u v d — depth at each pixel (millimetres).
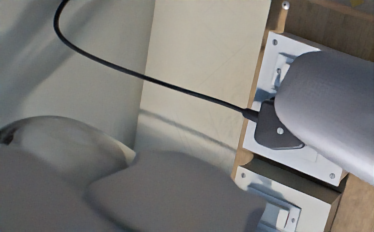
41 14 452
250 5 557
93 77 541
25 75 460
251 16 560
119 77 580
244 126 464
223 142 614
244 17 563
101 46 535
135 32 577
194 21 582
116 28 546
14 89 455
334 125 93
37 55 464
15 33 435
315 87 95
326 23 416
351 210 456
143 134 645
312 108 95
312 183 454
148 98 628
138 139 650
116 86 580
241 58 578
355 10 500
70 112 529
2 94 445
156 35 601
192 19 582
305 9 418
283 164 463
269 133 395
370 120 92
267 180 434
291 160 423
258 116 394
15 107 463
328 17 414
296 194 430
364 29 409
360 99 92
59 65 492
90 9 503
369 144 92
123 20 552
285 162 425
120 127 615
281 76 397
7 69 440
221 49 582
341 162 96
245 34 568
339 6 484
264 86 411
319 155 414
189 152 633
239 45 574
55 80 494
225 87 594
